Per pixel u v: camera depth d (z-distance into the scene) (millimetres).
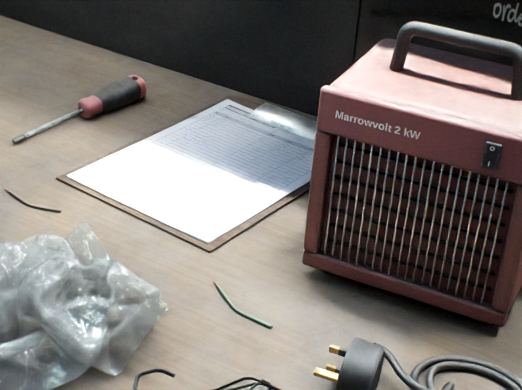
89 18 1537
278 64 1388
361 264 1024
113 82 1436
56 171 1206
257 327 972
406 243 995
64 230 1096
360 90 954
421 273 1003
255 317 985
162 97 1404
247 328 970
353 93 943
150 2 1464
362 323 989
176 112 1366
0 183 1173
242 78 1430
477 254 966
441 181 949
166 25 1466
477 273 965
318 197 1002
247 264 1063
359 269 1019
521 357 960
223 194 1177
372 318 997
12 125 1301
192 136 1298
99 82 1433
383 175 971
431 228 965
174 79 1459
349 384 862
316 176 993
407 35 975
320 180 993
